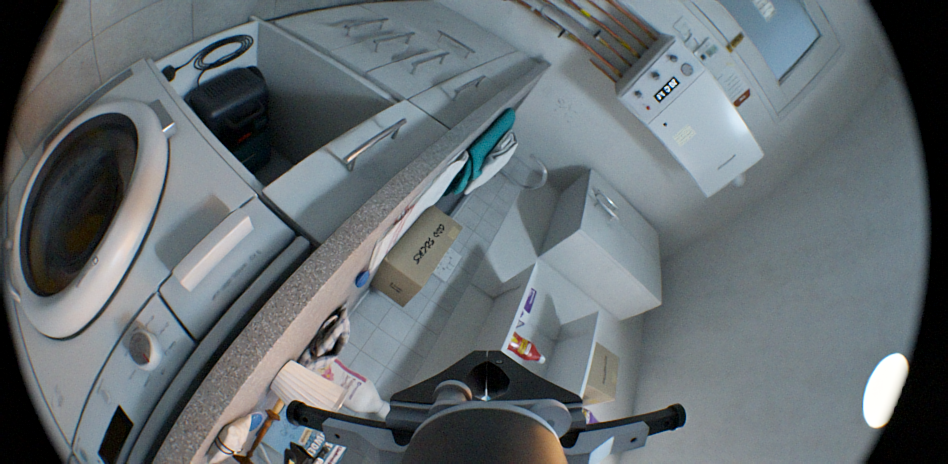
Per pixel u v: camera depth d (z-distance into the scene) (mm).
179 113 334
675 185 1378
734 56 765
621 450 78
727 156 895
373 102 654
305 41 617
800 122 689
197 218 294
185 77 479
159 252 241
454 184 797
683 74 800
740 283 1007
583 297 1398
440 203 1009
